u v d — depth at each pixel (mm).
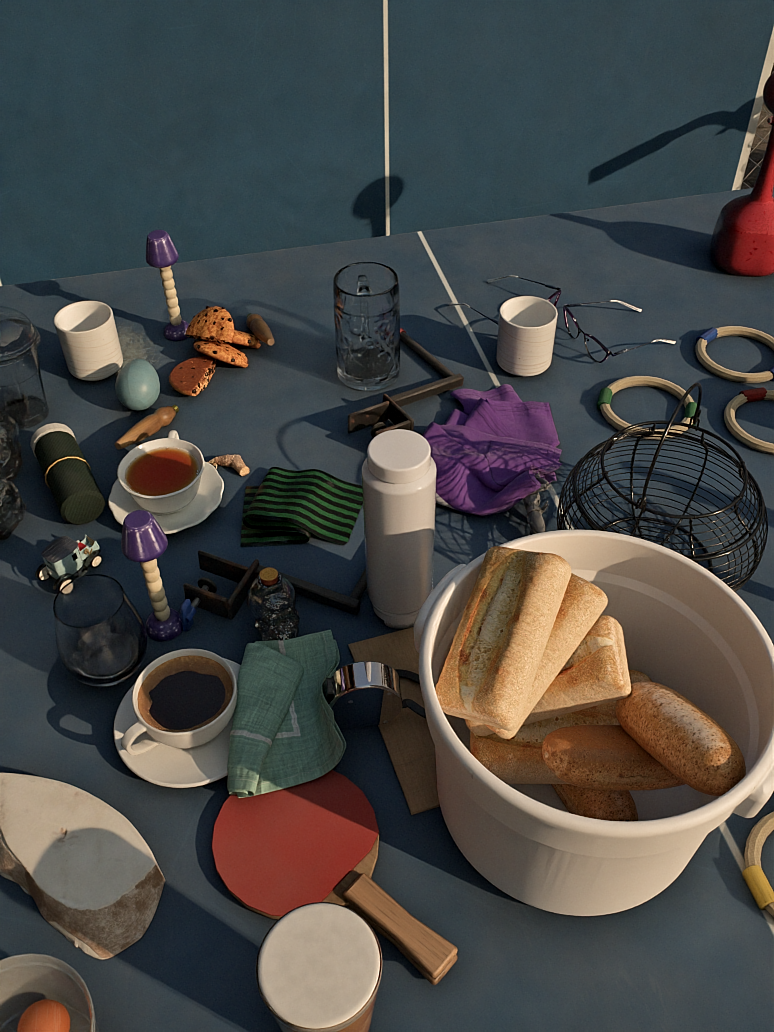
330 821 927
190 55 1665
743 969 840
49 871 880
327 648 1068
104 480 1282
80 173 1761
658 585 907
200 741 956
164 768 971
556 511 1231
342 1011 677
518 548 888
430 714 770
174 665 1004
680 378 1417
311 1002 681
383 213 1953
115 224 1842
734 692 859
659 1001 823
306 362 1456
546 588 811
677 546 1186
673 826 704
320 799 944
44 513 1241
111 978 842
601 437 1329
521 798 717
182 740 945
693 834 736
